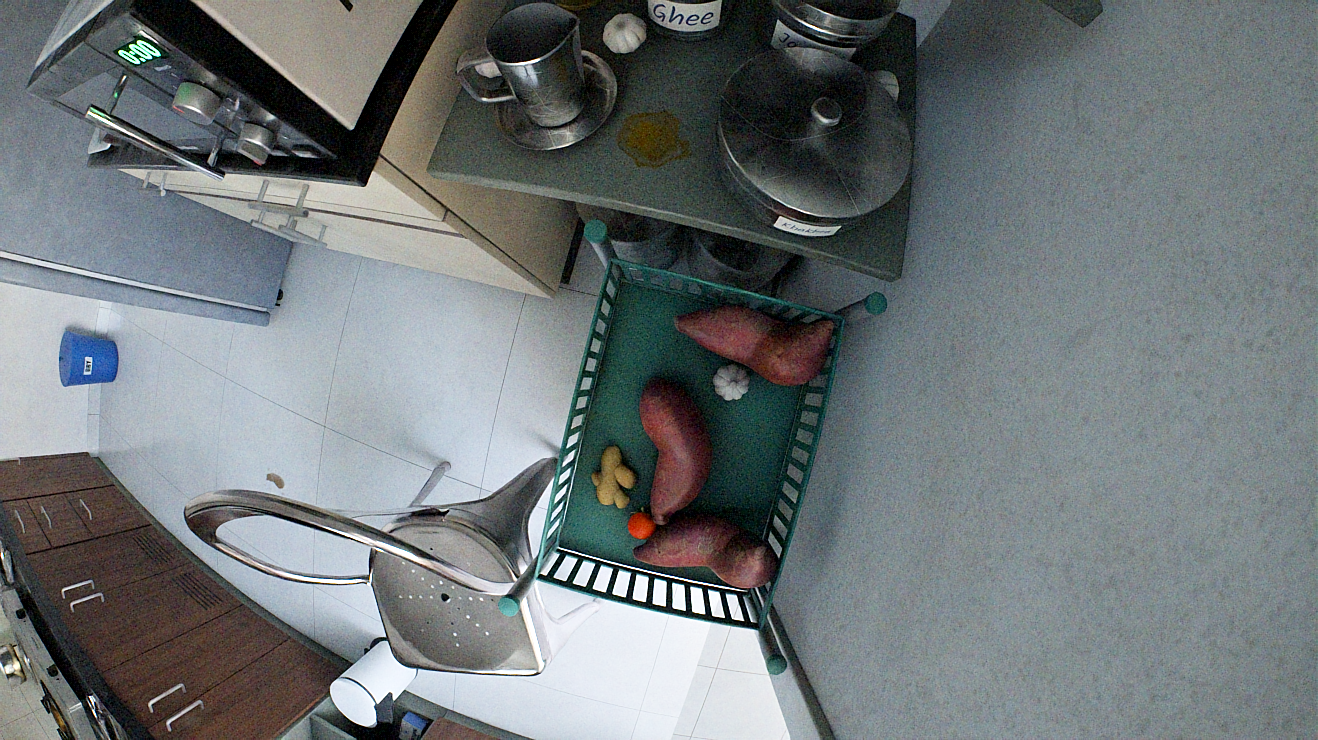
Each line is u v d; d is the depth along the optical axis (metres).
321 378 1.181
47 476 0.700
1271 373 0.069
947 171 0.372
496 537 0.737
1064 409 0.190
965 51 0.340
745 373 0.528
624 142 0.400
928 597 0.261
